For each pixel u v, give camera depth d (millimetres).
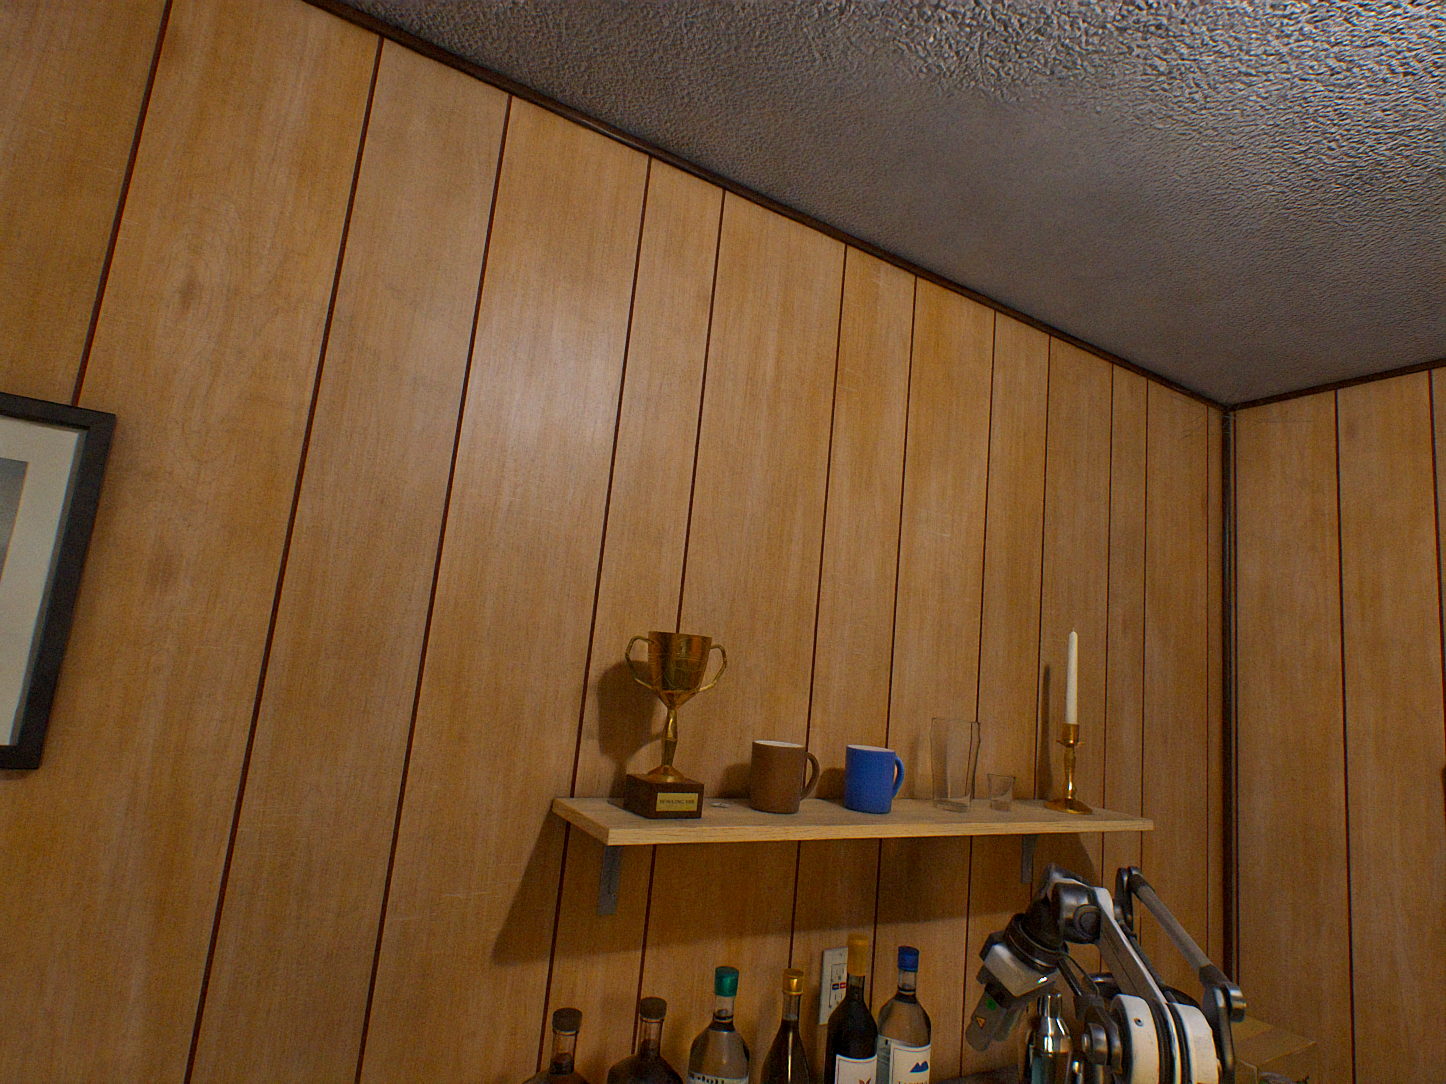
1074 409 1801
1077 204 1330
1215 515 2067
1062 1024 1260
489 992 1050
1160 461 1959
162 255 936
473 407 1107
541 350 1165
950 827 1225
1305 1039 1610
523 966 1075
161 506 914
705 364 1311
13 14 884
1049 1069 1233
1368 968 1685
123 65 932
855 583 1430
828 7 988
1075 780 1691
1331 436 1908
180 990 884
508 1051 1056
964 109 1138
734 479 1317
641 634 1207
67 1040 832
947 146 1219
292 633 970
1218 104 1082
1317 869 1791
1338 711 1806
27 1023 817
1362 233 1332
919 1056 1207
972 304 1656
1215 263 1463
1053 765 1660
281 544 972
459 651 1069
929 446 1555
